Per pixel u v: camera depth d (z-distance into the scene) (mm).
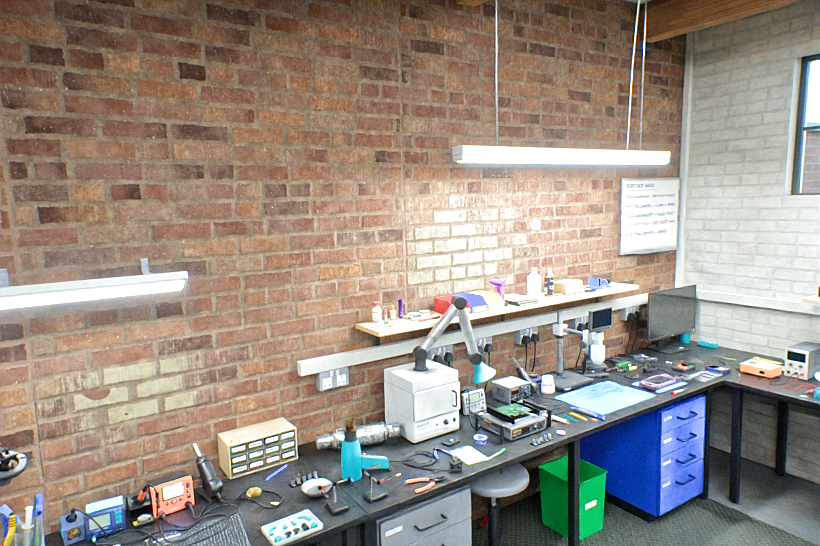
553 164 3346
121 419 2161
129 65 2064
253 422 2454
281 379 2505
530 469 3488
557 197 3394
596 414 2778
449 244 2965
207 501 2112
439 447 2494
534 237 3316
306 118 2458
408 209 2800
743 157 3757
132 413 2181
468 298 3010
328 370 2593
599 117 3535
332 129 2531
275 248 2432
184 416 2288
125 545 1866
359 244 2664
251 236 2371
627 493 3292
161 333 2208
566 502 3032
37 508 1811
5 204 1904
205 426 2340
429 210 2873
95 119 2022
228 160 2289
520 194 3221
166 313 2211
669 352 3819
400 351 2805
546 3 3186
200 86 2205
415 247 2845
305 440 2601
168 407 2251
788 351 3308
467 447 2486
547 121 3284
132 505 1995
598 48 3466
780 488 3551
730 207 3850
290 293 2493
